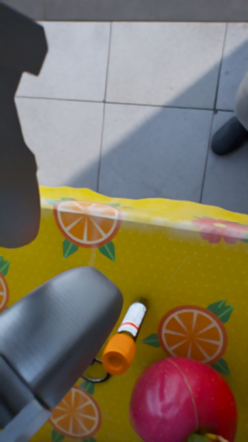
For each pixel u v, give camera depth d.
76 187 1.064
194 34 0.891
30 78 1.036
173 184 0.981
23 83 1.045
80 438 0.301
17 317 0.074
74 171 1.056
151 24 0.915
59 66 1.005
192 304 0.249
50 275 0.277
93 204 0.273
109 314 0.080
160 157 0.976
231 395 0.220
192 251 0.242
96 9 0.946
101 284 0.084
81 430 0.299
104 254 0.261
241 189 0.934
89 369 0.285
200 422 0.201
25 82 1.043
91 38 0.964
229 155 0.925
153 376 0.221
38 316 0.074
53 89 1.023
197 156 0.949
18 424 0.063
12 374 0.068
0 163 0.056
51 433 0.309
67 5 0.965
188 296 0.249
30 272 0.282
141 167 0.997
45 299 0.077
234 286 0.238
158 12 0.905
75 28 0.971
